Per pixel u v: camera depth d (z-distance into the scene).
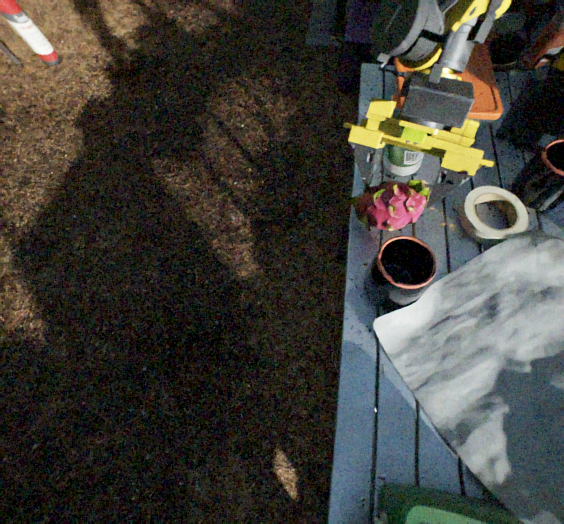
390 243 0.441
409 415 0.422
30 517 1.007
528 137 0.607
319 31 2.018
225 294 1.284
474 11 0.329
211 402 1.116
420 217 0.550
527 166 0.517
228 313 1.250
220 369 1.162
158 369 1.169
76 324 1.248
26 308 1.284
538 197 0.514
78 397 1.133
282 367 1.156
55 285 1.324
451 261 0.514
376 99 0.434
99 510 0.994
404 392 0.434
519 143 0.606
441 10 0.336
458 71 0.396
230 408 1.106
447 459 0.398
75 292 1.308
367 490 0.387
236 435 1.070
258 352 1.183
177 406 1.113
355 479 0.392
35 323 1.256
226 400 1.117
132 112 1.757
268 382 1.138
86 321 1.254
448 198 0.566
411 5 0.322
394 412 0.424
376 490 0.387
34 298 1.302
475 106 0.574
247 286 1.296
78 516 0.994
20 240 1.425
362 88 0.694
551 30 0.934
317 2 2.165
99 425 1.092
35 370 1.178
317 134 1.638
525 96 0.653
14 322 1.261
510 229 0.507
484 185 0.575
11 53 1.883
